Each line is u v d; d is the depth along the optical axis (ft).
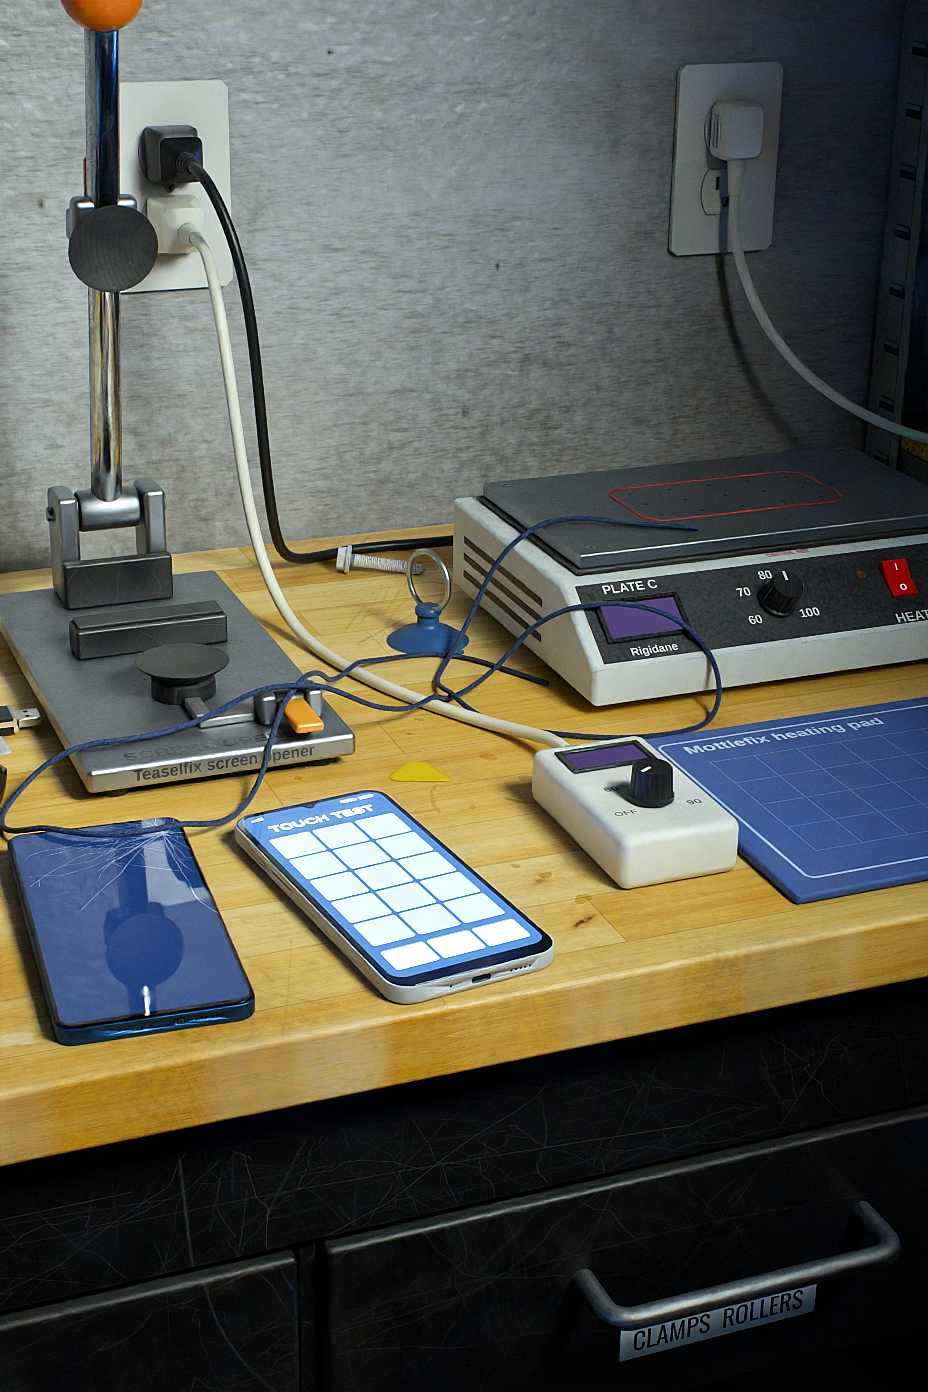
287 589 4.125
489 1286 3.019
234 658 3.635
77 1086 2.555
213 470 4.299
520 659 3.808
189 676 3.412
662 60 4.335
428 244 4.293
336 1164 2.854
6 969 2.785
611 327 4.511
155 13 3.934
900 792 3.282
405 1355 3.008
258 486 4.347
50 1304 2.782
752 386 4.691
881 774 3.342
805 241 4.608
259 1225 2.844
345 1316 2.942
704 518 3.837
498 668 3.754
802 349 4.703
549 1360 3.113
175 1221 2.791
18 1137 2.551
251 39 4.016
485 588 3.812
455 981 2.733
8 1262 2.719
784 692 3.685
